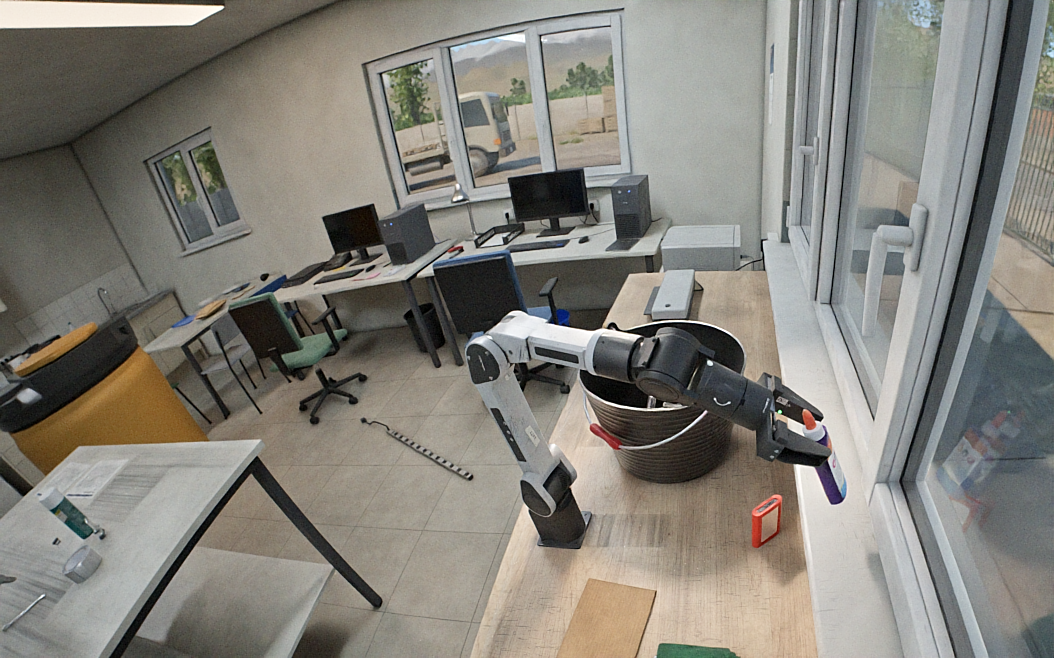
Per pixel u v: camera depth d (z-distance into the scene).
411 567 1.712
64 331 1.756
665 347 0.513
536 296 3.456
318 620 1.446
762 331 1.450
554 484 0.744
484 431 2.412
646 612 0.726
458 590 1.659
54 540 0.569
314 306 3.184
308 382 2.807
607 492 0.926
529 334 0.533
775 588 0.776
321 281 2.481
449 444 2.320
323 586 1.278
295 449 2.225
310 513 1.866
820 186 1.031
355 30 1.856
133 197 1.988
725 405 0.542
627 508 0.896
